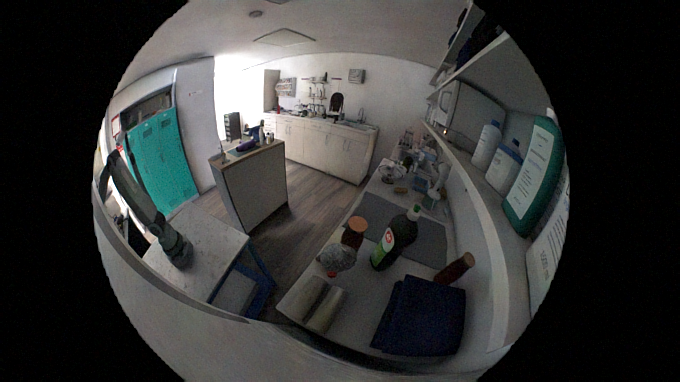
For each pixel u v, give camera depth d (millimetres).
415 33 599
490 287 195
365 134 1909
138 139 526
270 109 2803
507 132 270
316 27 873
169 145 1025
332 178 2554
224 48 970
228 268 474
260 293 892
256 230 1533
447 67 610
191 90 973
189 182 1502
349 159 2236
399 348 180
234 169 995
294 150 2689
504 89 137
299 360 92
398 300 324
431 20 305
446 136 495
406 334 207
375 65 1674
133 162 202
